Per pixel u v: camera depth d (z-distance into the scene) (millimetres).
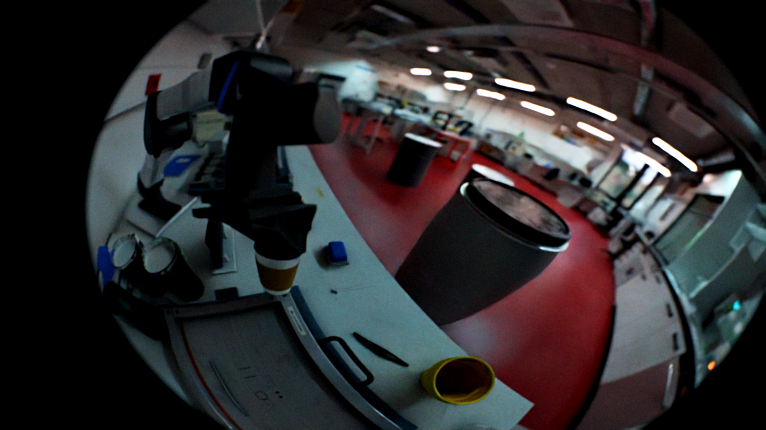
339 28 3308
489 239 516
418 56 4831
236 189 131
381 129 5708
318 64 4460
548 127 6259
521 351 932
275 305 230
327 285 344
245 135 123
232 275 251
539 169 6872
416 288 730
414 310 368
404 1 1622
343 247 415
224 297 201
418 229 1817
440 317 753
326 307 300
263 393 81
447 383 220
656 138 2088
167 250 123
